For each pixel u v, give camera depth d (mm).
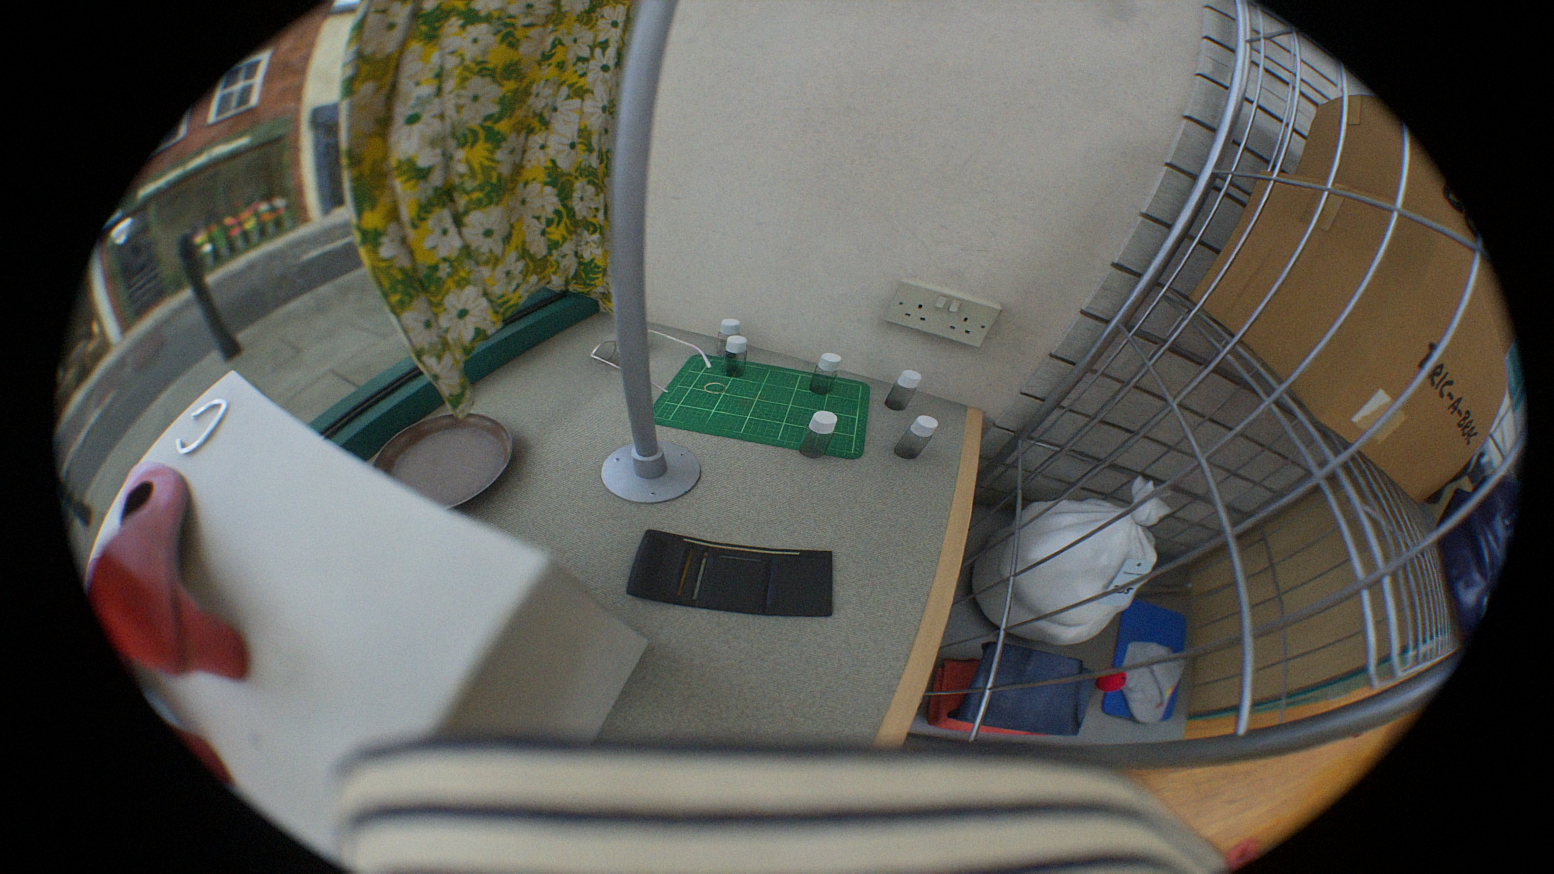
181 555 61
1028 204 432
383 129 110
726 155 496
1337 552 370
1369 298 104
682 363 712
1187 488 661
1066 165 367
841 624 397
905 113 380
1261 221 215
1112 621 648
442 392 288
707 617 385
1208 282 320
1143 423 602
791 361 760
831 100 389
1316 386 168
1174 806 290
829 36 297
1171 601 686
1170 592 706
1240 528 180
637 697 304
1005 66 275
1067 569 506
